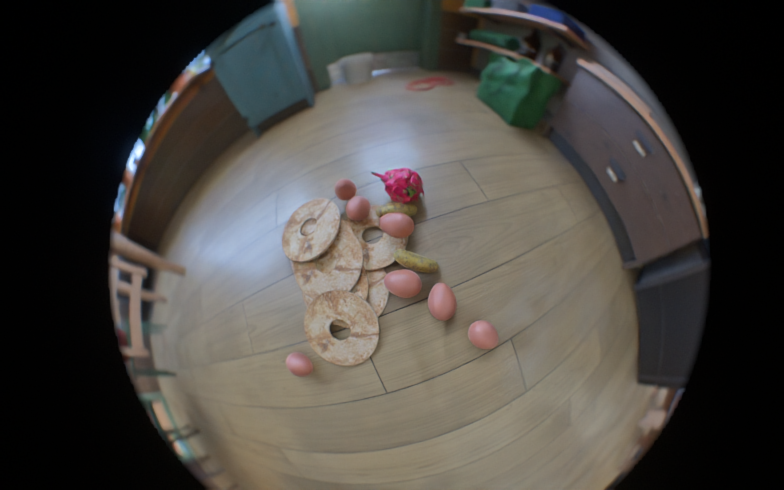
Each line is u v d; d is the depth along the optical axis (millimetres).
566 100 281
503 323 361
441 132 525
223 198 492
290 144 544
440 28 364
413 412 310
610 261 398
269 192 469
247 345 338
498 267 394
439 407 313
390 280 335
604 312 349
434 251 405
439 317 325
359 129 538
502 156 498
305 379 326
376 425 299
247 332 348
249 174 514
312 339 331
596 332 334
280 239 418
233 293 376
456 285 385
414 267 354
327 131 548
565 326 350
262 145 578
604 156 288
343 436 284
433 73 811
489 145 512
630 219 281
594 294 368
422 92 651
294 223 374
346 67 592
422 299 378
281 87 396
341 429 291
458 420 301
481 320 331
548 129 504
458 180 459
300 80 419
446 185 454
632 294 354
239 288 381
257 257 406
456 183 456
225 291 377
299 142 541
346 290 349
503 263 397
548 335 347
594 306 358
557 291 376
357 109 596
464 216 428
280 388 312
